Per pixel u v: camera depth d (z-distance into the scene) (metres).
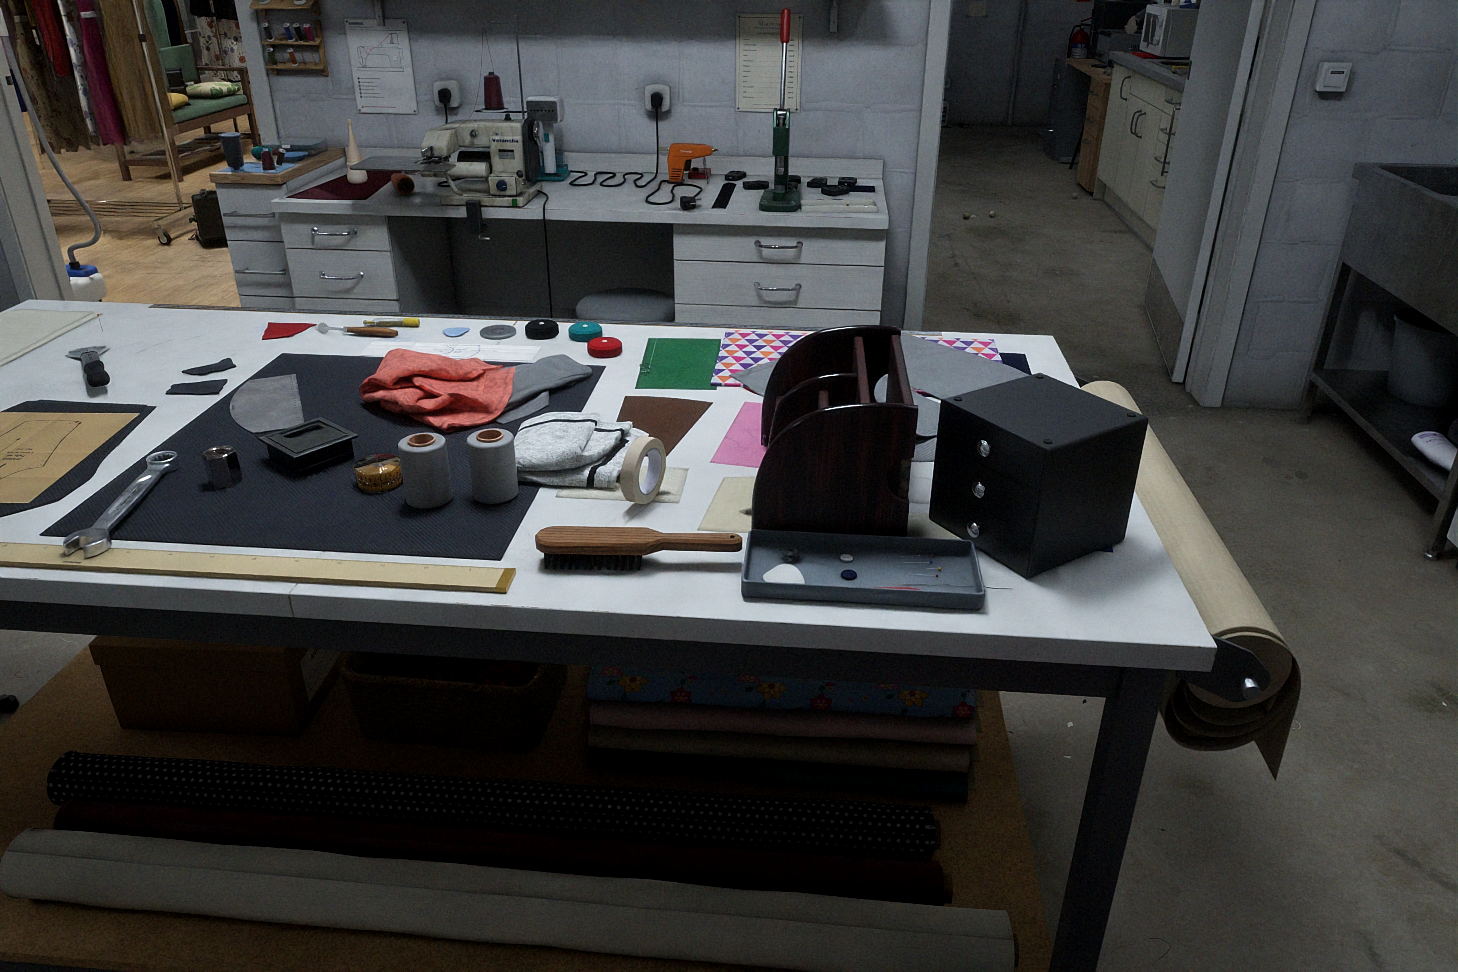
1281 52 3.376
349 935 1.598
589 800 1.730
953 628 1.104
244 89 8.116
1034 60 9.493
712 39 3.514
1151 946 1.824
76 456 1.447
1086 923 1.322
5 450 1.462
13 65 4.334
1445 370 3.346
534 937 1.531
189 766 1.791
